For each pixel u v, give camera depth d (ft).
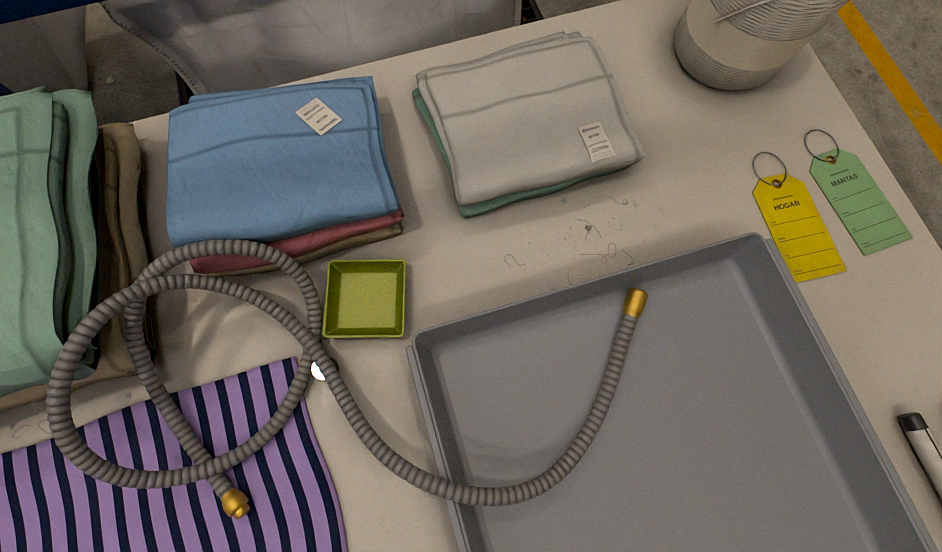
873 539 1.475
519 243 1.806
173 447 1.584
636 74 2.033
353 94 1.750
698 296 1.725
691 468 1.552
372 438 1.449
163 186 1.889
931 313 1.712
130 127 1.853
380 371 1.666
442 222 1.834
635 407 1.610
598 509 1.517
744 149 1.920
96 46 5.693
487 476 1.549
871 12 5.756
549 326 1.696
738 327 1.690
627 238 1.808
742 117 1.965
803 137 1.934
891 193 1.856
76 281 1.389
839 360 1.665
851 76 5.481
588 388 1.630
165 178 1.900
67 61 5.043
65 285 1.345
